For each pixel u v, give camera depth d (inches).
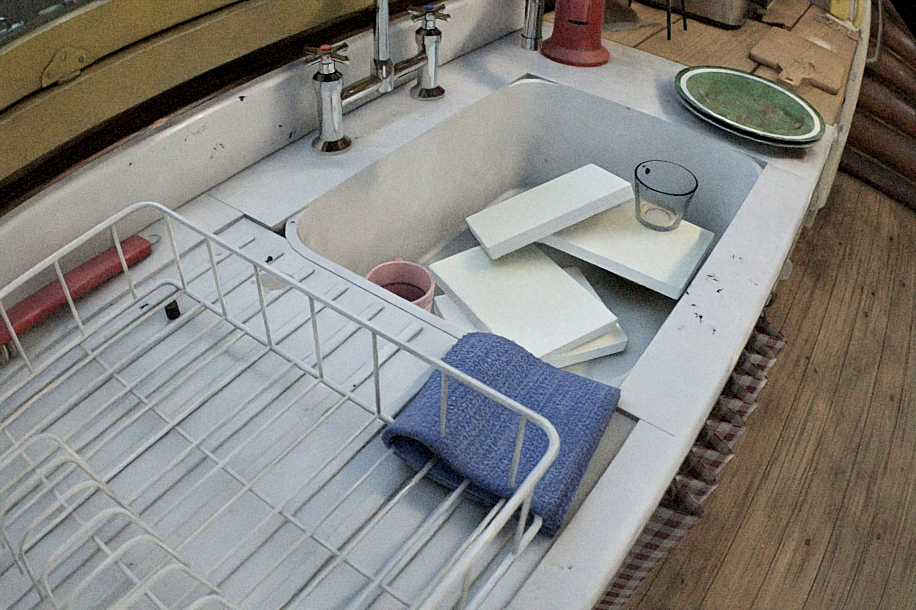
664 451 21.22
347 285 26.94
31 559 17.68
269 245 28.69
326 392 23.02
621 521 19.39
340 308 19.21
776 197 32.55
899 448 64.55
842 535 57.25
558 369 22.98
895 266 89.05
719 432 28.21
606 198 35.25
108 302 25.67
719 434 28.29
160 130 27.68
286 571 18.28
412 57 36.14
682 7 49.55
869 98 96.09
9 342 22.84
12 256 23.64
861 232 94.84
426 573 18.41
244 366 22.50
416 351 18.10
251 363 22.72
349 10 33.19
